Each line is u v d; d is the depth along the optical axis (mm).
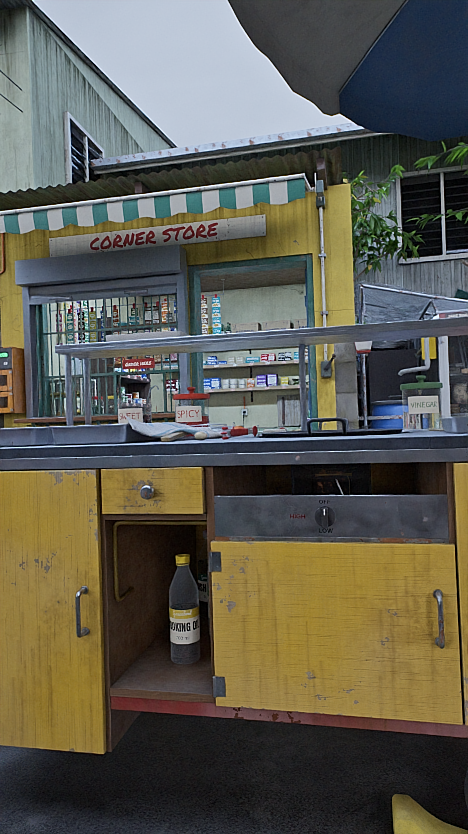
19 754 1530
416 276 7693
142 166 7433
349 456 1137
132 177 3905
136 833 1219
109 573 1274
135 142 9128
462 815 1242
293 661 1155
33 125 6203
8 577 1293
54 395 4747
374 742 1525
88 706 1250
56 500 1268
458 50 2058
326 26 1834
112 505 1238
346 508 1149
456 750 1479
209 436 1448
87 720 1250
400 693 1111
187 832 1216
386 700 1117
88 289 4314
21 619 1285
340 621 1136
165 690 1234
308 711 1149
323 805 1285
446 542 1109
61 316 4976
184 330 4136
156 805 1304
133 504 1227
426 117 2254
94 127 7681
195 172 3838
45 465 1278
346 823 1227
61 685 1264
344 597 1134
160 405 7162
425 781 1358
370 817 1243
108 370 4593
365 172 7839
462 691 1102
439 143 7627
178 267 4058
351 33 1916
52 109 6614
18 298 4519
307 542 1153
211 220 4172
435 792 1318
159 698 1232
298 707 1153
